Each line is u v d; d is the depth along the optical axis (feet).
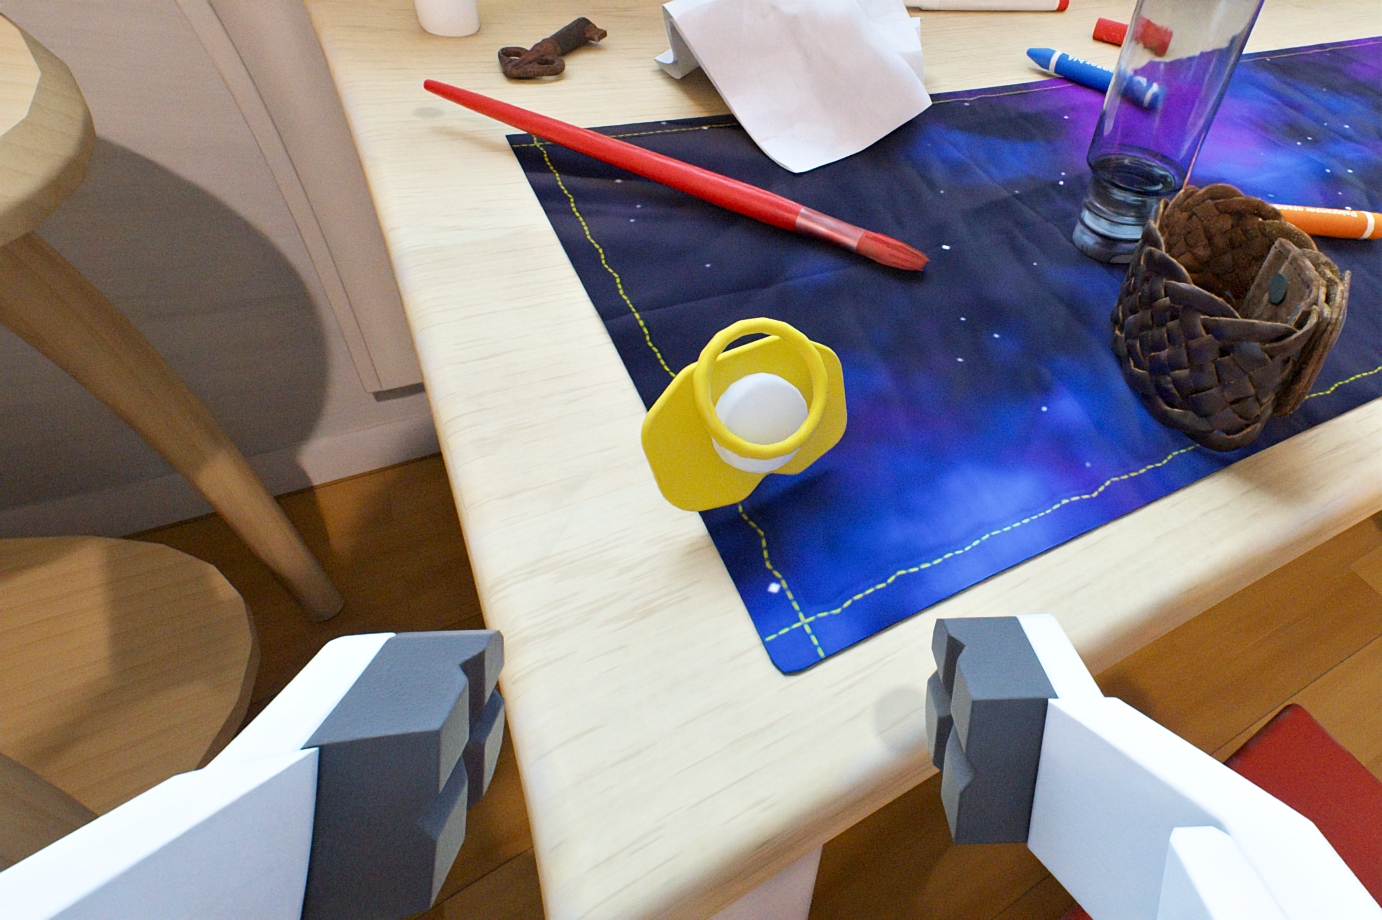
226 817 0.222
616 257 0.808
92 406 2.178
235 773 0.230
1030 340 0.804
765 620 0.529
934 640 0.329
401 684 0.260
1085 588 0.589
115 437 2.243
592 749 0.460
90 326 1.527
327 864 0.247
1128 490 0.666
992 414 0.712
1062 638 0.313
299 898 0.246
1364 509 0.734
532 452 0.611
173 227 2.007
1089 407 0.739
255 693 2.105
